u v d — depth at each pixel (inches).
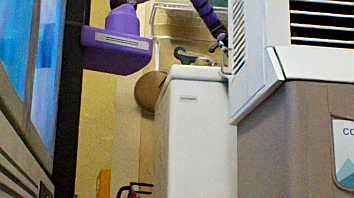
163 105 89.86
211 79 82.61
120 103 114.92
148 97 111.86
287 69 53.01
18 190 30.83
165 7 108.57
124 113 114.47
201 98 81.50
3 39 36.25
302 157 50.26
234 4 73.50
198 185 77.96
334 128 51.47
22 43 35.56
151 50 81.55
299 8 62.45
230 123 71.03
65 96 74.62
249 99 62.36
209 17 100.25
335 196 49.74
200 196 77.59
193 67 82.48
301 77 52.27
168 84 85.78
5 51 35.25
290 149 50.74
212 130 80.44
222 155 79.66
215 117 81.04
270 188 55.10
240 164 67.56
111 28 82.17
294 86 52.11
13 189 29.11
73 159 73.07
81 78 76.30
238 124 69.74
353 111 52.26
